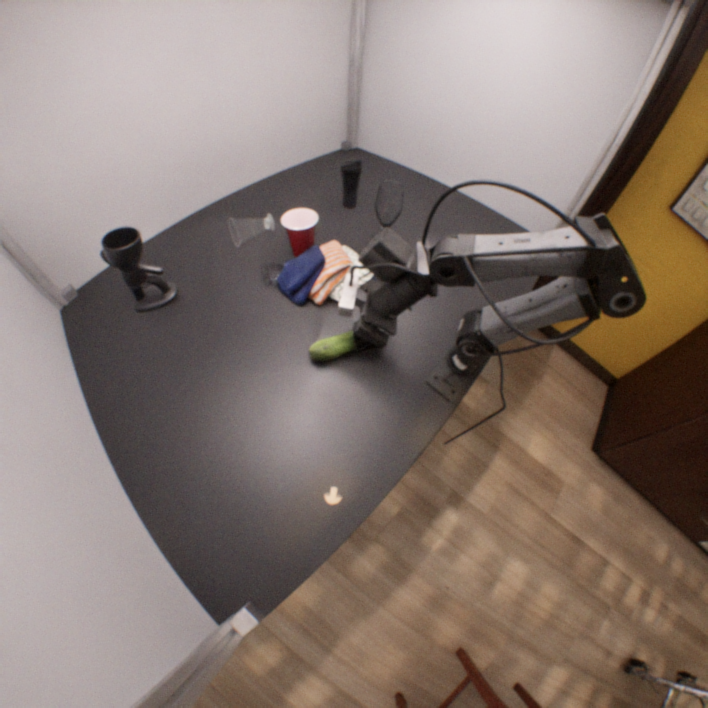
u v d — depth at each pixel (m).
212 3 0.418
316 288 0.641
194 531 0.399
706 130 0.420
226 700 0.586
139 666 0.150
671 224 0.727
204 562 0.372
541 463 1.195
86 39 0.290
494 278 0.356
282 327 0.632
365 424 0.525
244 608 0.316
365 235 0.820
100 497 0.338
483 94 0.690
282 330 0.628
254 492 0.447
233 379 0.559
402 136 1.015
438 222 0.883
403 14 0.621
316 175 1.024
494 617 0.822
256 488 0.451
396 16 0.639
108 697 0.093
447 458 1.215
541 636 0.744
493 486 1.142
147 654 0.172
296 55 0.706
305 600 0.873
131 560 0.291
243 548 0.394
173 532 0.392
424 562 0.971
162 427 0.493
